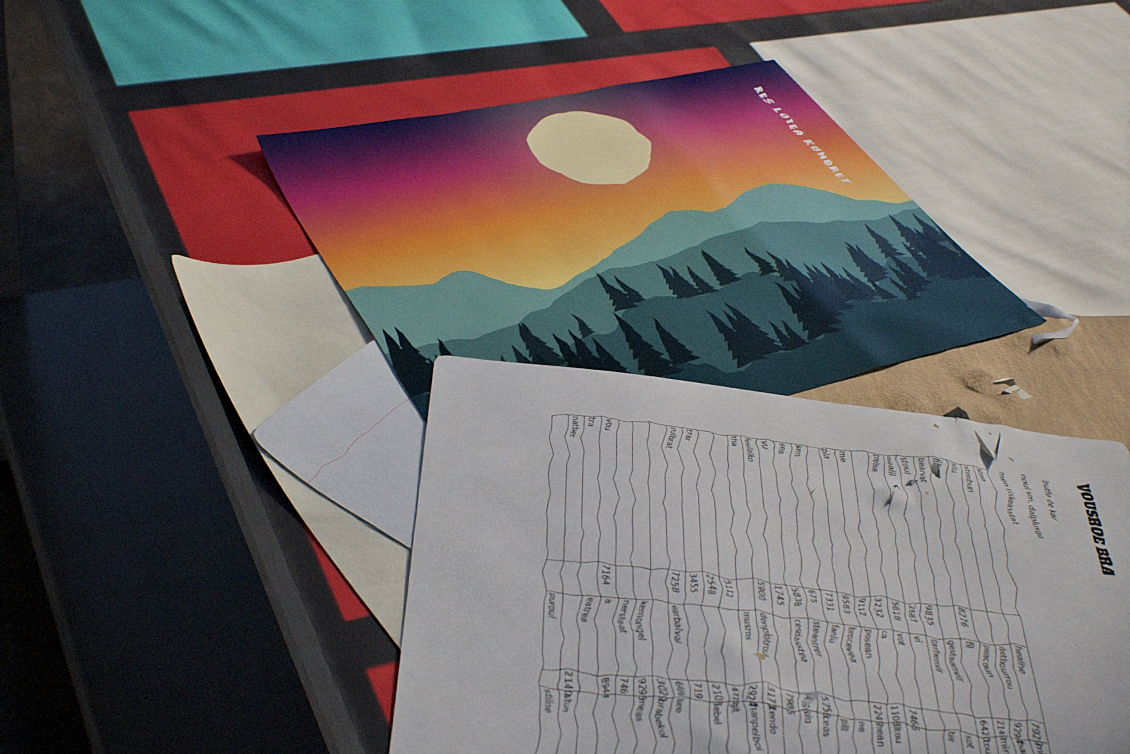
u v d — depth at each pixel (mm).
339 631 561
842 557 615
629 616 580
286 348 653
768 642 579
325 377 639
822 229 763
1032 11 946
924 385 690
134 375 1522
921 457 656
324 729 613
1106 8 962
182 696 1284
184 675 1298
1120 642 606
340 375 643
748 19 891
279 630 1343
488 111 790
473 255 710
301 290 680
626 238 735
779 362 687
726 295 714
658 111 812
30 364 1511
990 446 668
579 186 757
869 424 667
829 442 657
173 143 738
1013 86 884
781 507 627
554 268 712
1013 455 669
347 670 550
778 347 693
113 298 1590
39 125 2147
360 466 615
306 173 734
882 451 657
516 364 663
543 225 733
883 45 893
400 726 537
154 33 796
